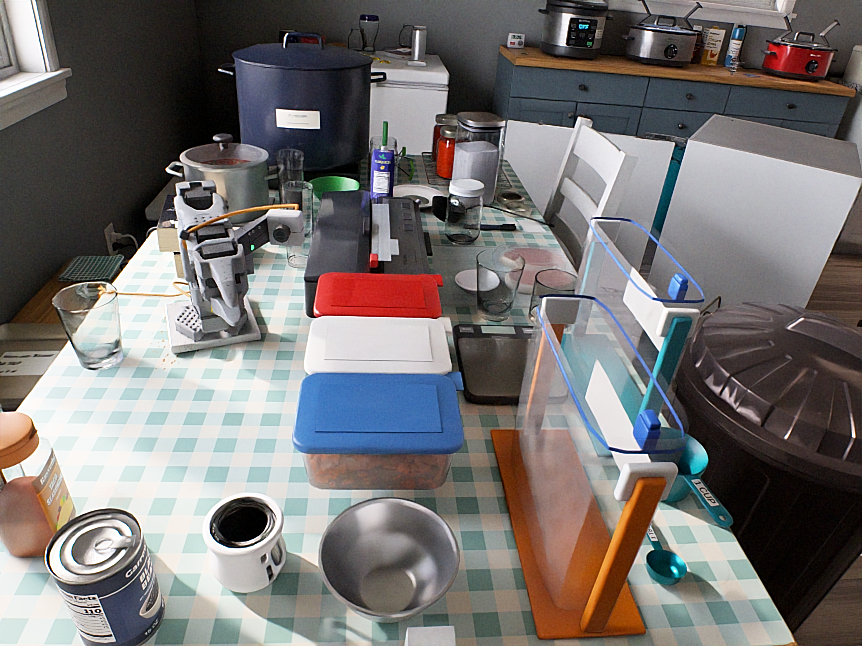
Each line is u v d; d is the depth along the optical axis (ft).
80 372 2.775
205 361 2.927
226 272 1.822
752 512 3.527
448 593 1.964
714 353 3.636
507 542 2.157
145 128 7.841
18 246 5.012
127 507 2.147
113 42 6.732
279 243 2.121
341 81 4.542
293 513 2.192
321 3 9.955
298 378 2.873
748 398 3.335
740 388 3.390
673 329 2.240
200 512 2.159
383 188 4.442
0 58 4.958
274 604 1.880
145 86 7.776
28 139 5.100
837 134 10.992
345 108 4.675
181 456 2.383
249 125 4.728
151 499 2.188
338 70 4.480
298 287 3.623
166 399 2.666
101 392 2.669
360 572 1.977
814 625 4.625
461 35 10.409
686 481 2.286
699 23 10.584
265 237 2.091
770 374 3.372
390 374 2.355
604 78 9.609
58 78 5.346
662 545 2.194
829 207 6.155
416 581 1.972
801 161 6.238
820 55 9.853
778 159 6.217
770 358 3.468
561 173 5.793
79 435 2.431
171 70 8.770
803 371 3.355
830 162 6.332
